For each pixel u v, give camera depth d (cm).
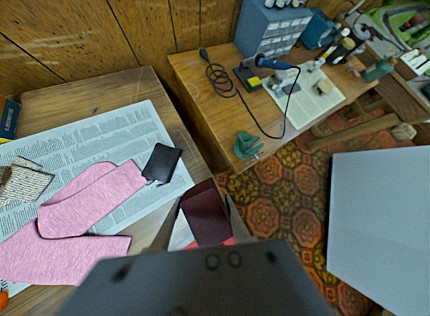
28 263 22.1
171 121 37.4
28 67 30.2
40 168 27.4
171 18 36.5
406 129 184.7
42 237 22.8
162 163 31.1
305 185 124.6
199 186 17.6
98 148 31.1
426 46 80.8
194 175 34.0
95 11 28.1
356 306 100.8
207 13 40.0
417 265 68.1
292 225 109.8
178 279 6.4
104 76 37.2
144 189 30.5
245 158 37.0
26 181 25.7
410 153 89.1
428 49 80.7
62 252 23.3
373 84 66.4
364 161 108.5
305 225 112.2
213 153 57.4
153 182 31.4
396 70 68.3
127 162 31.0
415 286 65.9
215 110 40.6
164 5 33.2
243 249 8.0
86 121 32.4
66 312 5.1
